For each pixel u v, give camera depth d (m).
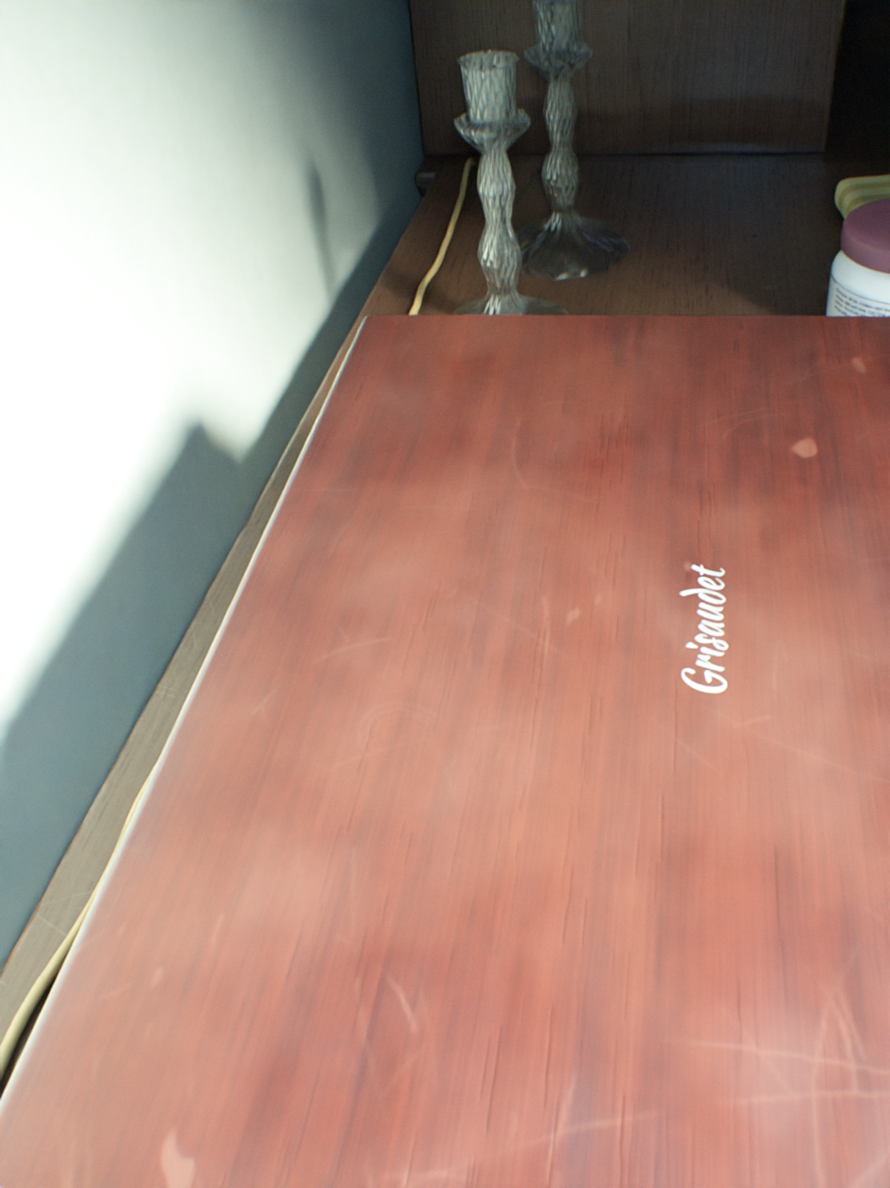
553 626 0.346
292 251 0.799
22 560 0.509
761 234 0.824
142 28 0.581
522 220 0.871
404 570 0.370
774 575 0.356
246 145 0.713
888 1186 0.222
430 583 0.365
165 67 0.607
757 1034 0.246
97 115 0.546
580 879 0.278
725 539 0.370
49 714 0.538
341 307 0.909
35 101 0.497
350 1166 0.232
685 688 0.323
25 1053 0.256
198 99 0.646
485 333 0.482
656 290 0.773
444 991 0.259
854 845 0.280
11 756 0.511
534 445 0.418
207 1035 0.255
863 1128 0.230
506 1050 0.247
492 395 0.445
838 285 0.687
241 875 0.286
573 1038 0.248
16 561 0.505
